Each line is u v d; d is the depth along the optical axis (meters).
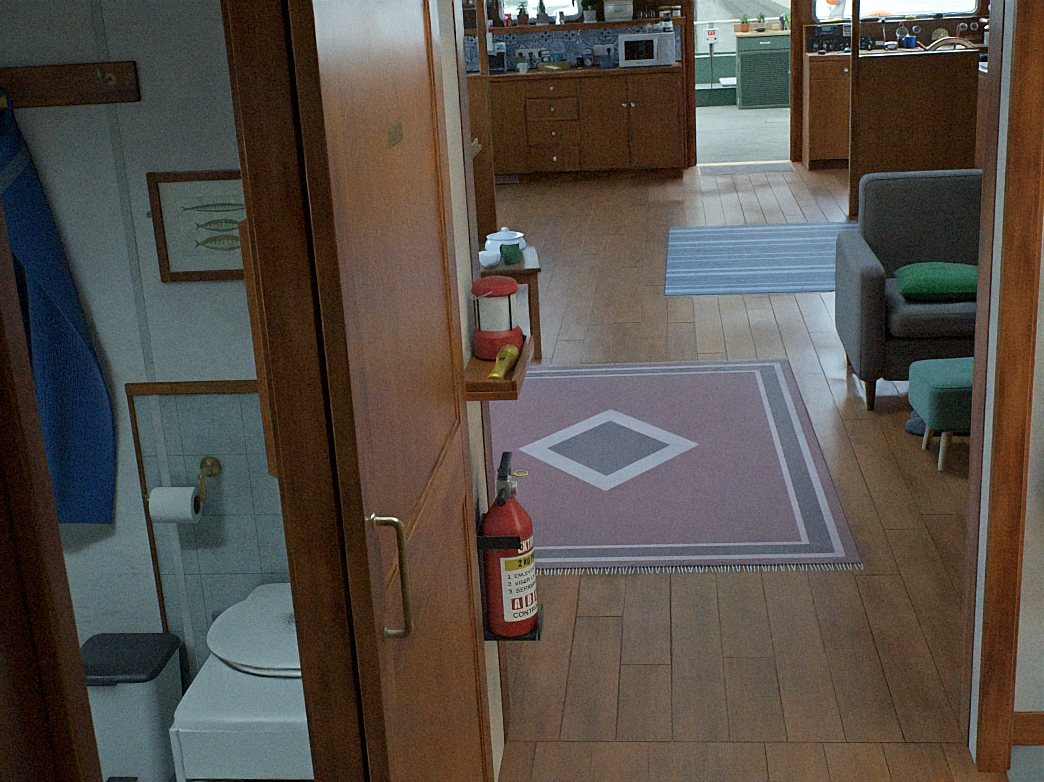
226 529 3.172
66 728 0.568
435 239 2.279
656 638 3.720
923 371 4.793
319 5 1.523
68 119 2.908
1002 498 2.837
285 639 2.797
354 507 1.676
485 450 3.030
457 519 2.412
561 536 4.401
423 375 2.139
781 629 3.728
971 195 5.654
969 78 8.919
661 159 11.155
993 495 2.837
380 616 1.758
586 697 3.446
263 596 3.003
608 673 3.554
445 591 2.292
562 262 8.366
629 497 4.683
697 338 6.559
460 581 2.452
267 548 3.177
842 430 5.210
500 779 3.122
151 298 3.015
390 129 1.925
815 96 10.952
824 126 11.017
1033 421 2.902
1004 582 2.894
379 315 1.828
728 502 4.590
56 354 3.043
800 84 11.463
